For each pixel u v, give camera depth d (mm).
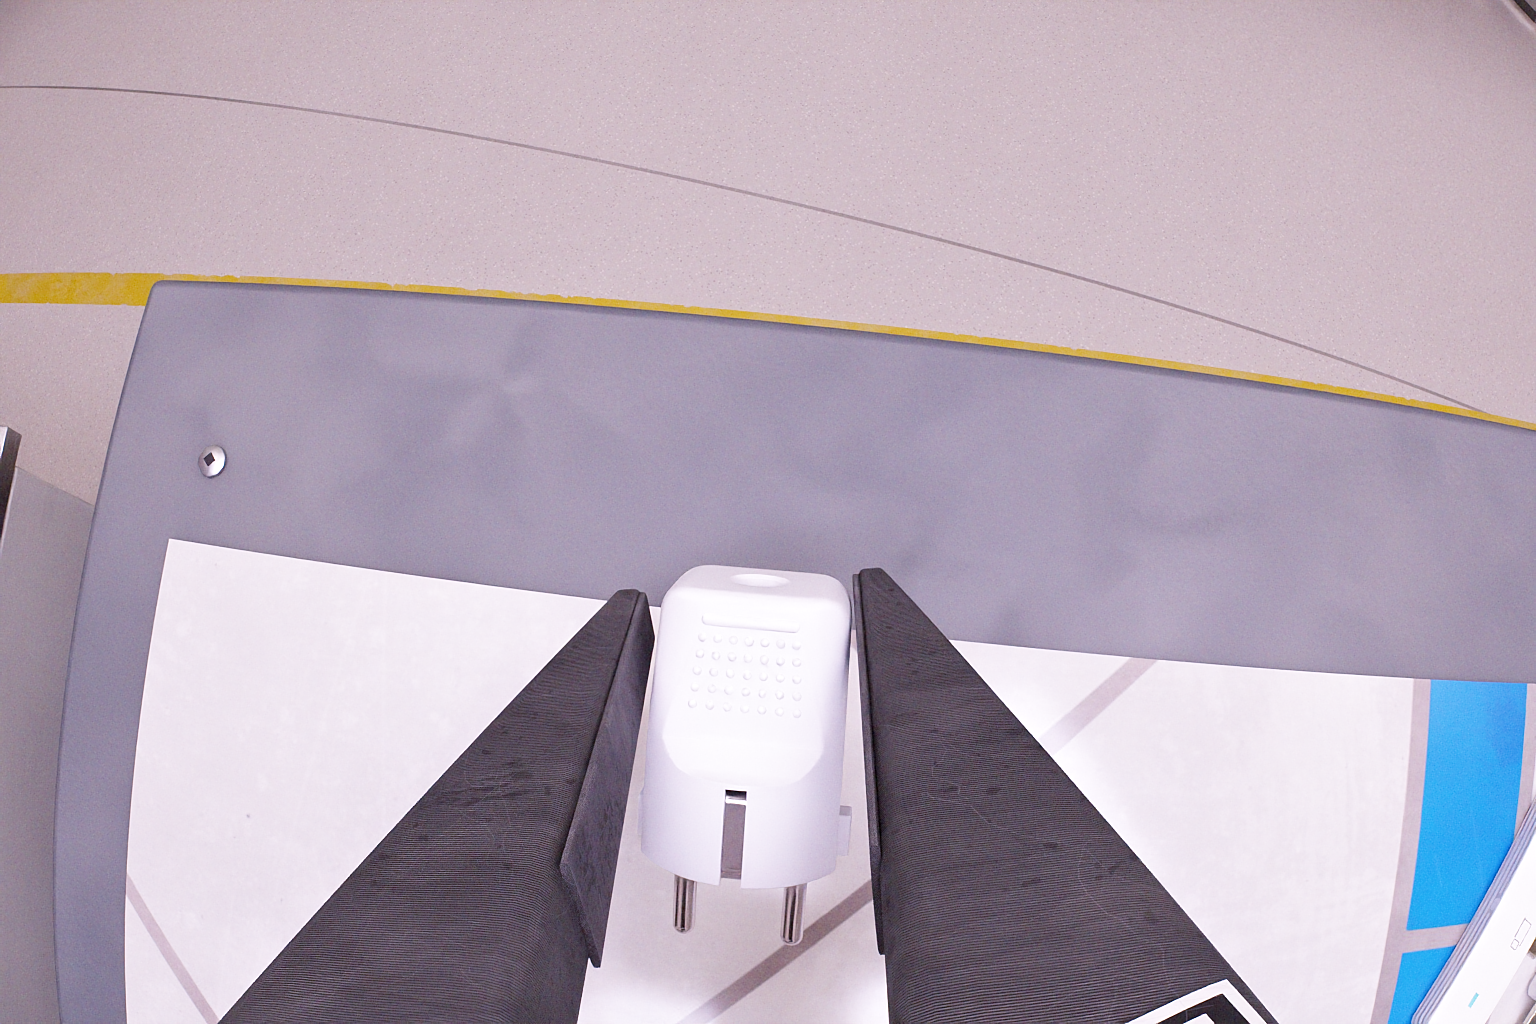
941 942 106
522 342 276
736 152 1389
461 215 1379
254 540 265
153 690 255
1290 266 1336
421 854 126
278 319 280
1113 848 115
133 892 241
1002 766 131
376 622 258
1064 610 256
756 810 167
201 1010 234
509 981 107
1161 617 255
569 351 275
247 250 1380
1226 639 253
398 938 112
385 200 1389
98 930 240
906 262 1345
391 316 279
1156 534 260
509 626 257
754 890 241
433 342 277
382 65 1446
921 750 137
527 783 139
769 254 1352
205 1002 234
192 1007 234
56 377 1346
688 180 1381
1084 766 246
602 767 146
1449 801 239
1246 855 239
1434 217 1354
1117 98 1401
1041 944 103
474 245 1367
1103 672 251
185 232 1392
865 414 269
